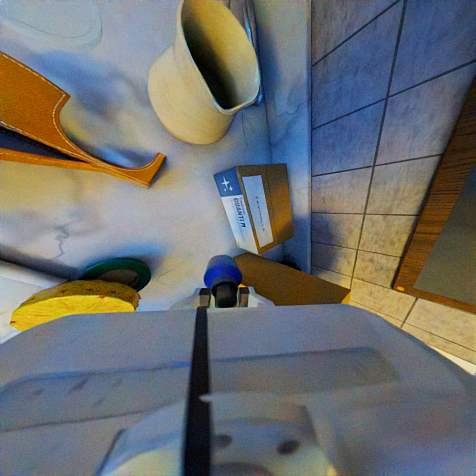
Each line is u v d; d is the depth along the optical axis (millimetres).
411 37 159
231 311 93
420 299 268
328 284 215
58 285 163
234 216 286
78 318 81
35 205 157
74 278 191
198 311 90
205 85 119
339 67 207
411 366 59
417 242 224
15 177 146
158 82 142
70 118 156
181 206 248
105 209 192
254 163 316
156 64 138
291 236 346
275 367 60
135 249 224
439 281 227
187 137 188
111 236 203
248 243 302
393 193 227
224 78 167
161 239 243
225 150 269
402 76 174
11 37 127
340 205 292
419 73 165
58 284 173
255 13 236
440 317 259
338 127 238
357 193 262
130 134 187
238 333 75
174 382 53
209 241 299
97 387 50
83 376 54
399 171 212
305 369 59
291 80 243
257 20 238
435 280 230
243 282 244
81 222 182
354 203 272
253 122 289
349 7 178
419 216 211
